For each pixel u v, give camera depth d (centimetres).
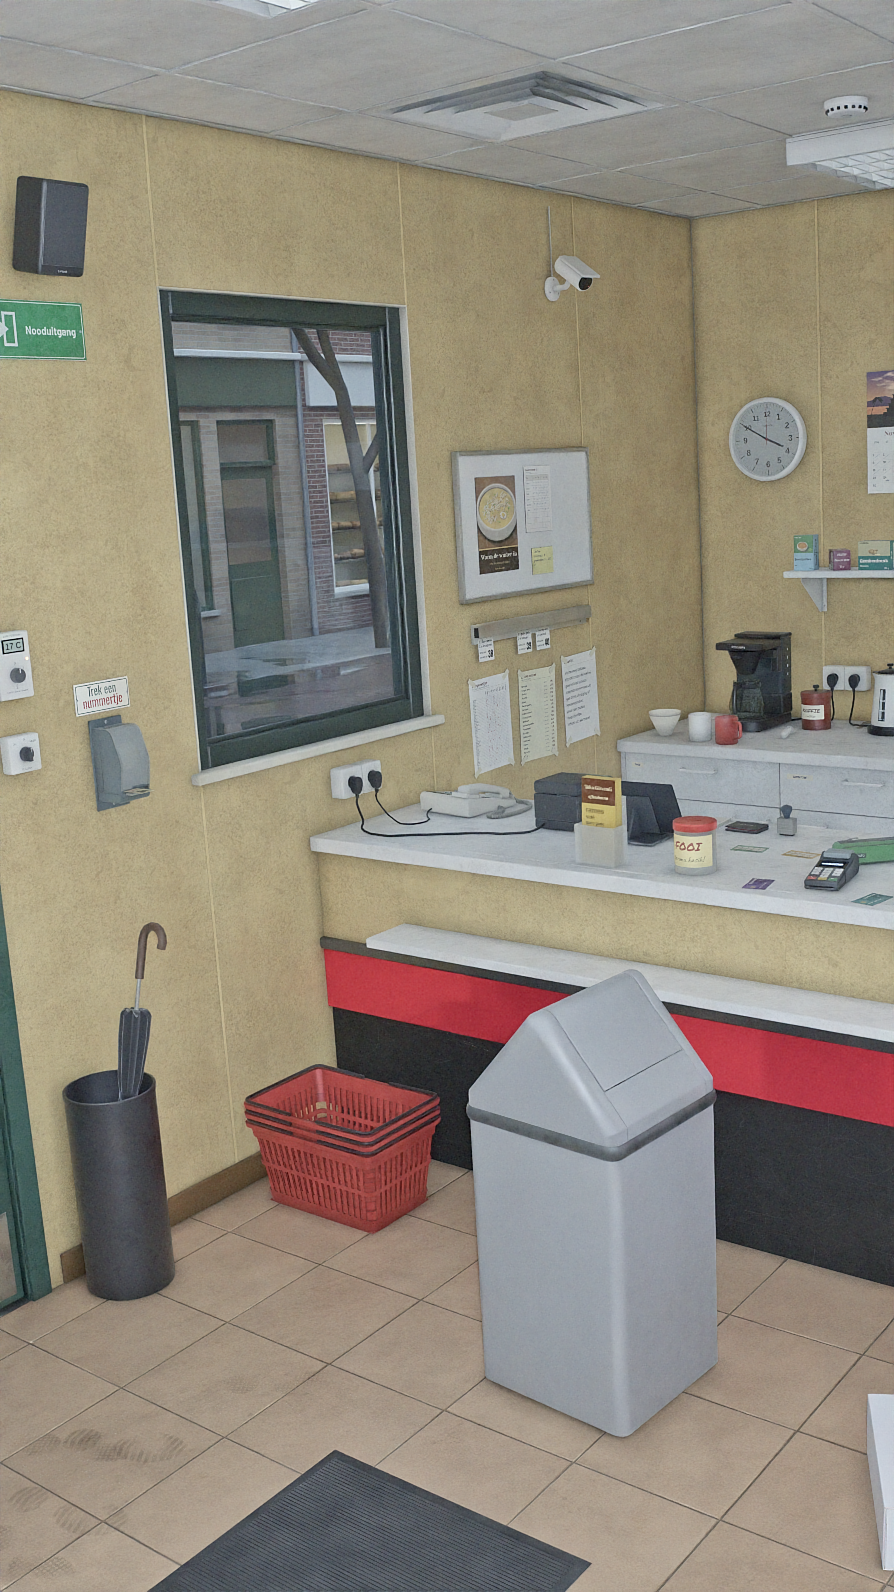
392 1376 323.6
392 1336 339.1
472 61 334.1
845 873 346.2
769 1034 351.6
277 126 384.6
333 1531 274.7
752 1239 367.4
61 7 278.7
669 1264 300.6
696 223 563.7
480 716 485.3
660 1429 299.8
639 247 538.4
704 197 522.2
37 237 327.3
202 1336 343.3
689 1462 289.0
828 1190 352.0
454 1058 415.2
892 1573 255.7
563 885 380.1
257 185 392.1
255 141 390.2
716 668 594.9
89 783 364.9
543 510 501.6
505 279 478.3
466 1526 274.1
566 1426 302.7
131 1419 312.9
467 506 470.0
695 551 586.0
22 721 348.3
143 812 379.0
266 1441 303.3
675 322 561.6
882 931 330.1
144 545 372.5
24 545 344.9
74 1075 368.0
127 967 378.7
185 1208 398.8
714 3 300.3
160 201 367.4
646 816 400.4
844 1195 349.6
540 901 385.5
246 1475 292.8
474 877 397.1
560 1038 289.5
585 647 530.5
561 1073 287.8
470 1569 262.8
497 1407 310.5
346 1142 380.8
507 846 402.7
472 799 437.7
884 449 536.8
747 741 533.7
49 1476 295.2
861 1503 274.0
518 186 479.9
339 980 433.8
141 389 367.7
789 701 563.8
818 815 510.7
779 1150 358.0
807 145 426.4
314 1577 262.9
